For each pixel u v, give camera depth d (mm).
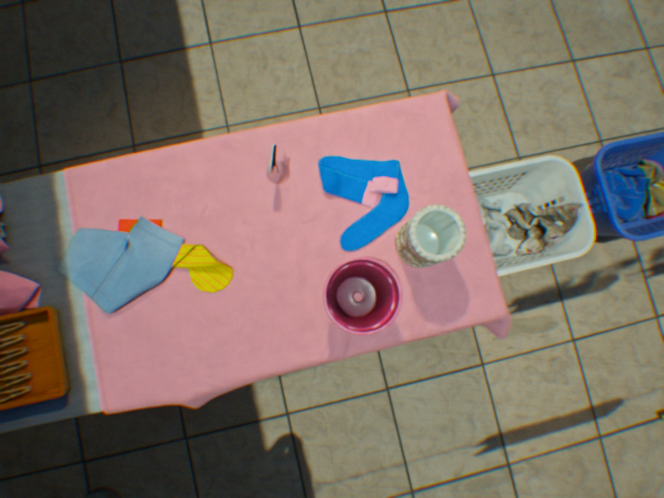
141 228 813
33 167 1654
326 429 1556
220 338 809
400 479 1541
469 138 1745
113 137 1682
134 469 1508
